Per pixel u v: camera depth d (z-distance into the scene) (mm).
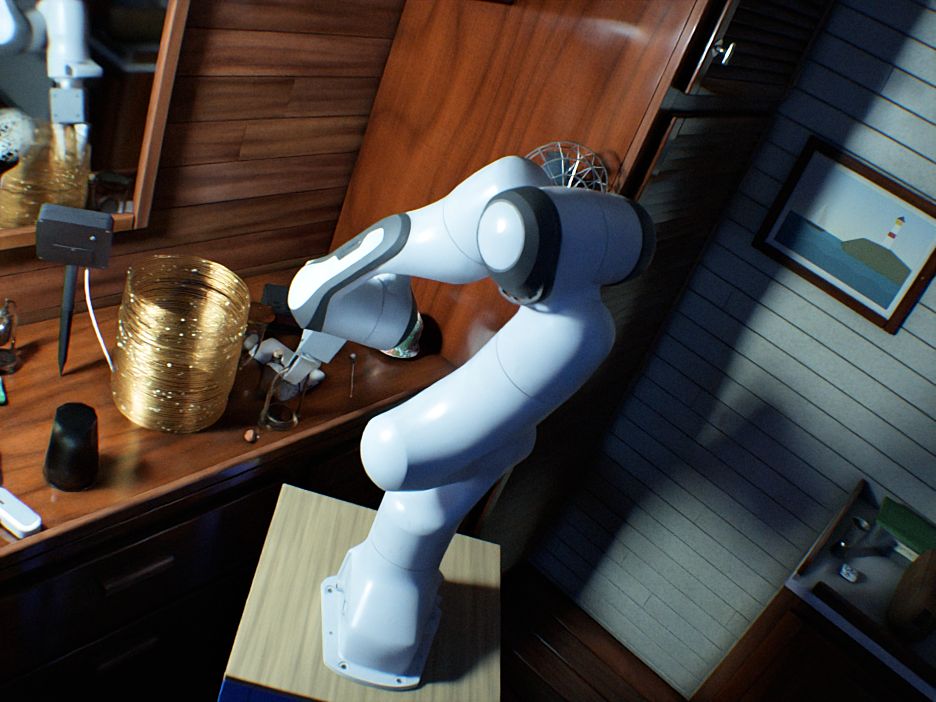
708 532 2262
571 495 2525
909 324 1822
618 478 2407
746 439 2134
